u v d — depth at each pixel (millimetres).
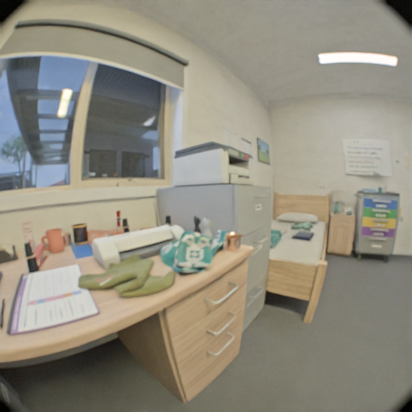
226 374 636
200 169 899
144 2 575
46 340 139
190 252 505
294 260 1089
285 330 923
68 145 4251
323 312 1001
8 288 212
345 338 660
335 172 2225
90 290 327
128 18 638
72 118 2485
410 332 311
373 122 1571
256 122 2333
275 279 1122
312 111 2272
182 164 985
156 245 616
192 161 930
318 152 2365
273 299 1325
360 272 1416
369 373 294
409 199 1320
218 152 812
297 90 2107
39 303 216
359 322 736
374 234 1516
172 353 389
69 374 429
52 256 492
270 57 1440
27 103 1396
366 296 982
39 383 234
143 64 865
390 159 1494
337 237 1983
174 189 978
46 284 295
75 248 608
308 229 1852
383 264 1393
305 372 533
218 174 828
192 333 434
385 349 370
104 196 839
